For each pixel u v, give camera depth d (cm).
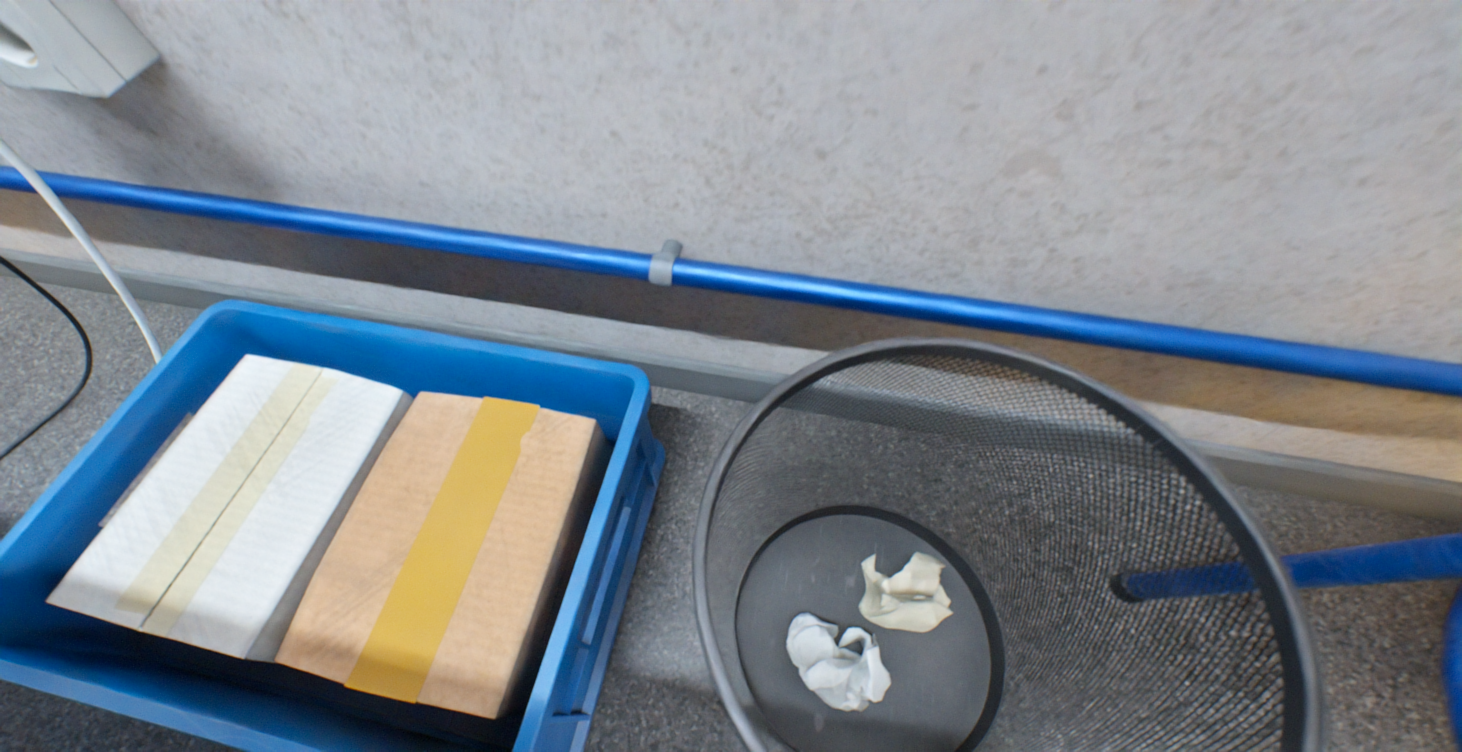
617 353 61.1
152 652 50.4
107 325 72.7
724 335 55.1
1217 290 38.1
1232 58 26.5
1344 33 24.8
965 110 31.3
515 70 35.0
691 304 51.9
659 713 47.9
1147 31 26.3
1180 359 44.6
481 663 37.7
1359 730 45.7
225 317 52.4
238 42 37.6
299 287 65.0
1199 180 31.9
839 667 44.5
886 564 53.4
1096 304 41.5
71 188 50.6
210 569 41.6
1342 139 28.5
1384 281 34.9
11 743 48.1
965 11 27.2
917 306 40.5
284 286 65.5
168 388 48.9
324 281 62.6
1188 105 28.7
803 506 57.1
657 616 52.0
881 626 50.6
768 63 31.3
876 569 53.2
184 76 41.2
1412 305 35.9
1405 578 31.7
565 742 43.1
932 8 27.4
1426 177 29.2
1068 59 28.0
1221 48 26.3
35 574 42.0
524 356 47.9
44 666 36.8
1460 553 29.1
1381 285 35.2
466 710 36.3
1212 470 28.5
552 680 34.8
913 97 31.3
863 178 36.4
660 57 32.4
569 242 48.0
